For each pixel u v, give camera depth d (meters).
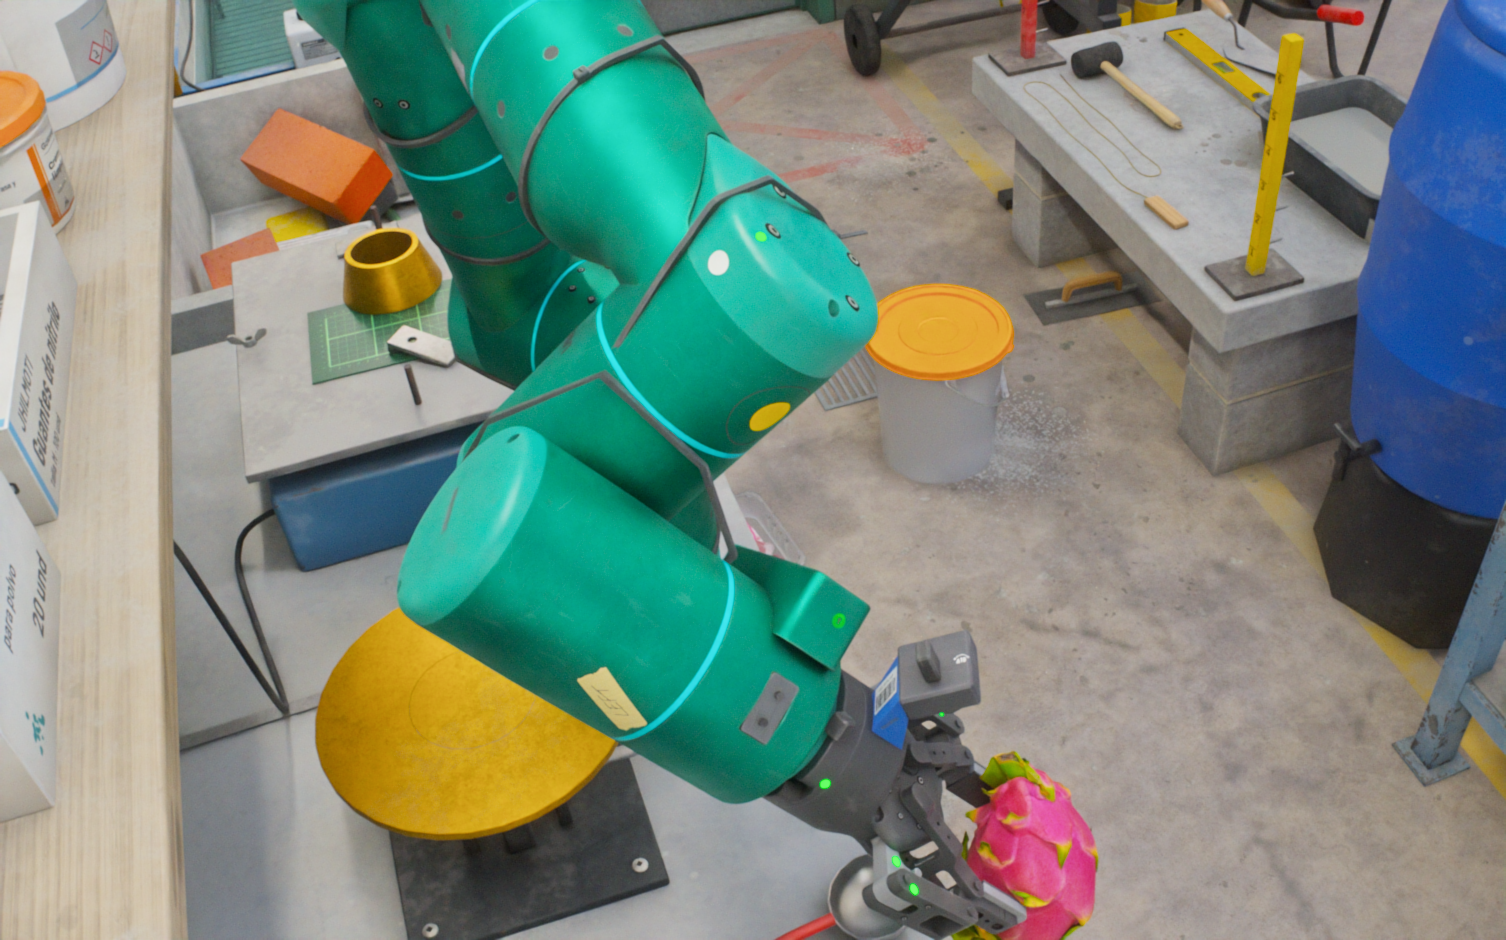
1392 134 2.051
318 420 1.413
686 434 0.648
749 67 4.087
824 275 0.634
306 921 1.169
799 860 1.189
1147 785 2.220
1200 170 2.683
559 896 1.163
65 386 0.806
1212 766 2.237
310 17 0.832
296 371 1.476
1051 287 3.205
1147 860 2.121
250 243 2.131
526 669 0.606
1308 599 2.479
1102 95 2.918
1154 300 3.144
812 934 1.113
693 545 0.647
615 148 0.660
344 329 1.521
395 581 1.459
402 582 0.613
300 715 1.335
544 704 1.106
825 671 0.663
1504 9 1.774
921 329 2.650
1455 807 2.143
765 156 3.707
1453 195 1.878
